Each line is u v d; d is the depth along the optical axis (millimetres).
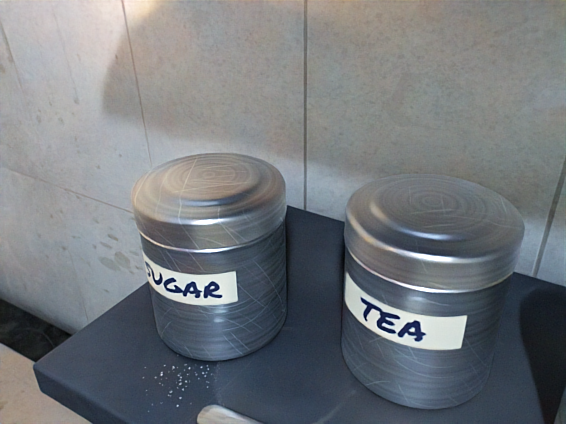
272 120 466
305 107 441
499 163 375
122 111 571
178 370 322
